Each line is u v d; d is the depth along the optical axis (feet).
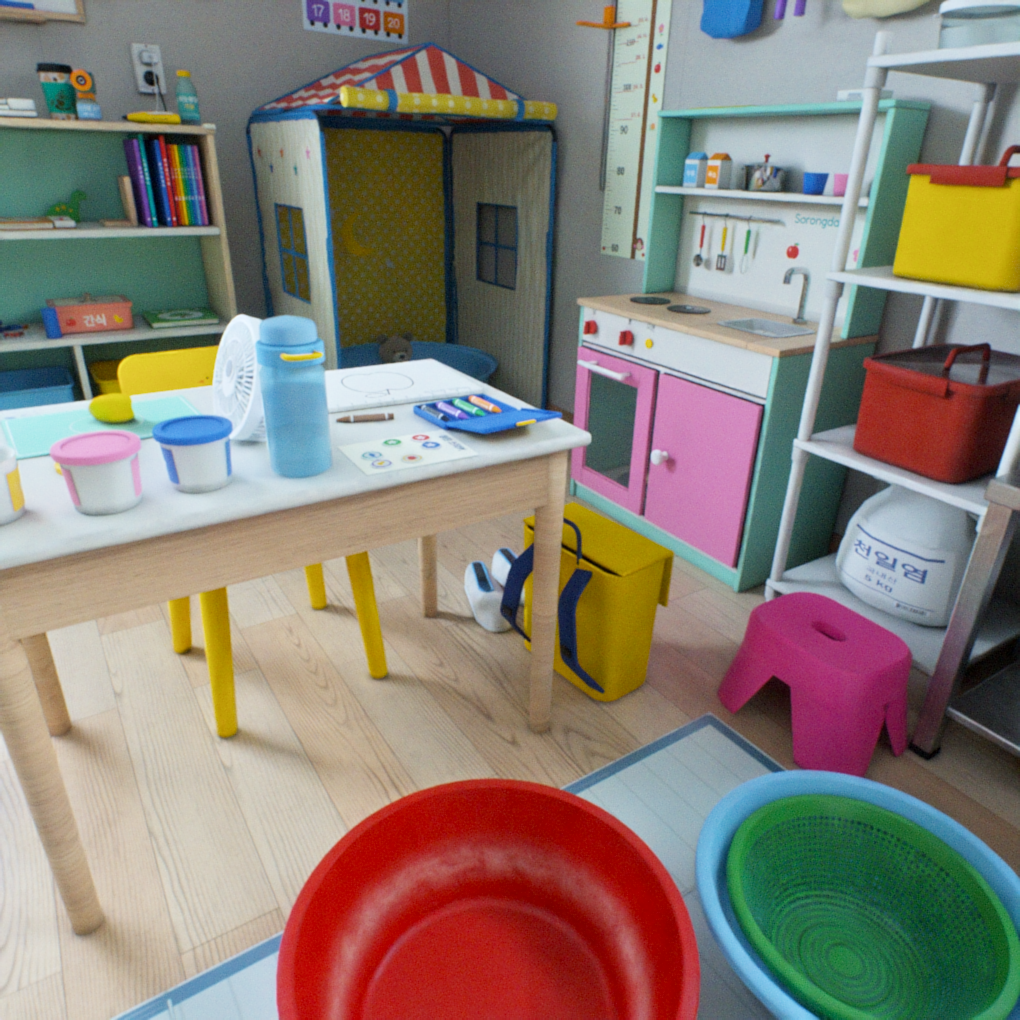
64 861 2.654
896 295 4.863
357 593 4.001
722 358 4.863
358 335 9.219
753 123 5.389
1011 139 4.136
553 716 4.002
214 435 2.456
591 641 3.995
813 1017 2.224
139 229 6.742
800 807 3.006
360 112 8.075
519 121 7.617
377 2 8.020
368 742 3.787
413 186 8.907
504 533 5.946
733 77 5.537
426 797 2.867
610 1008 2.603
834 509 5.491
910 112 4.318
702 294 6.132
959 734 3.959
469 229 8.874
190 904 2.947
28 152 6.851
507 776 3.603
